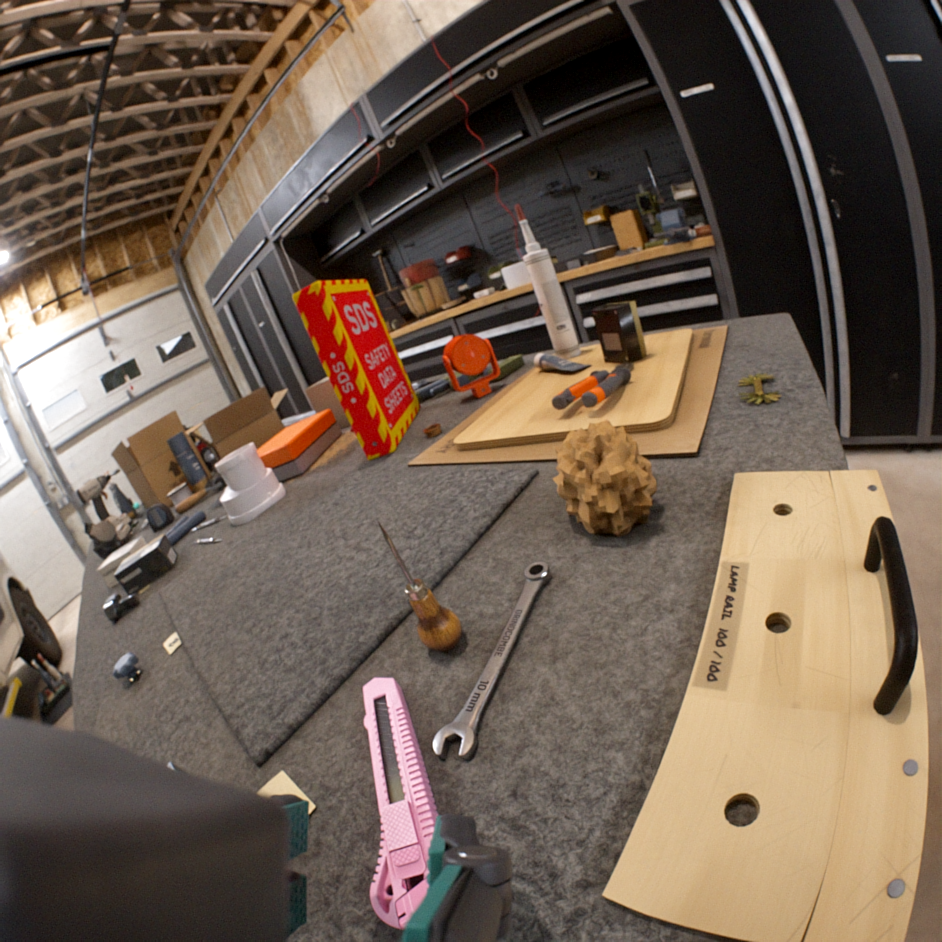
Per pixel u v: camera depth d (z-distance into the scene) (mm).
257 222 2570
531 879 121
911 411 1038
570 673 215
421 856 133
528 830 142
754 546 224
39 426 3443
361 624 313
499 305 1935
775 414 359
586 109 1410
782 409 361
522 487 423
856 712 112
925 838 274
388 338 852
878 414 1142
